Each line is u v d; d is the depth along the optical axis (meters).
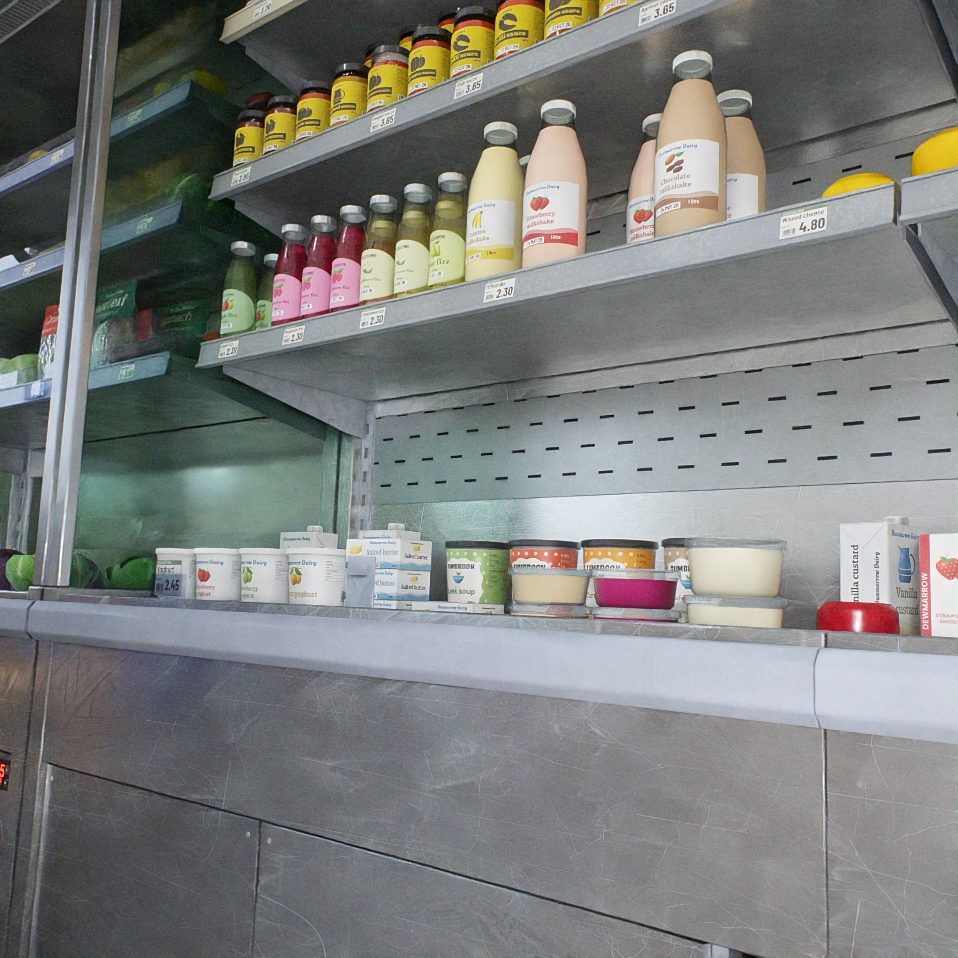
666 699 0.799
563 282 1.212
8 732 1.527
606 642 0.845
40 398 2.041
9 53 2.385
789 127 1.432
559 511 1.681
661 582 1.018
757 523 1.450
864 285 1.189
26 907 1.428
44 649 1.484
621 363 1.613
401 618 1.029
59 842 1.410
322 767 1.074
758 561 0.944
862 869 0.707
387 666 1.001
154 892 1.253
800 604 1.394
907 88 1.317
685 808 0.798
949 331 1.313
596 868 0.843
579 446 1.671
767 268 1.142
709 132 1.151
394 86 1.509
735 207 1.228
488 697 0.940
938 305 1.255
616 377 1.640
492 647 0.917
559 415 1.706
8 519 2.909
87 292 1.553
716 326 1.383
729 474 1.488
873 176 1.016
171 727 1.260
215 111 1.774
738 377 1.499
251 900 1.134
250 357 1.611
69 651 1.443
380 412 1.995
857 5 1.143
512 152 1.374
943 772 0.681
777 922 0.740
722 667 0.770
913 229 1.018
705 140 1.149
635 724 0.836
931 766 0.686
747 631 0.785
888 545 1.155
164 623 1.261
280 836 1.116
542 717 0.898
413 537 1.653
